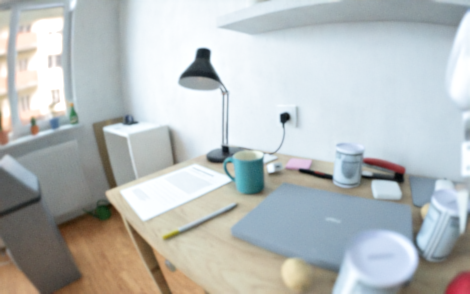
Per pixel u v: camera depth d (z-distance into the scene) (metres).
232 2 0.806
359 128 0.646
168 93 1.253
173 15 1.061
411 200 0.414
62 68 1.285
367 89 0.597
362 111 0.626
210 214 0.444
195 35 0.991
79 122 1.444
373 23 0.518
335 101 0.675
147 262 0.614
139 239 0.589
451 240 0.201
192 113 1.149
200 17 0.940
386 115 0.578
